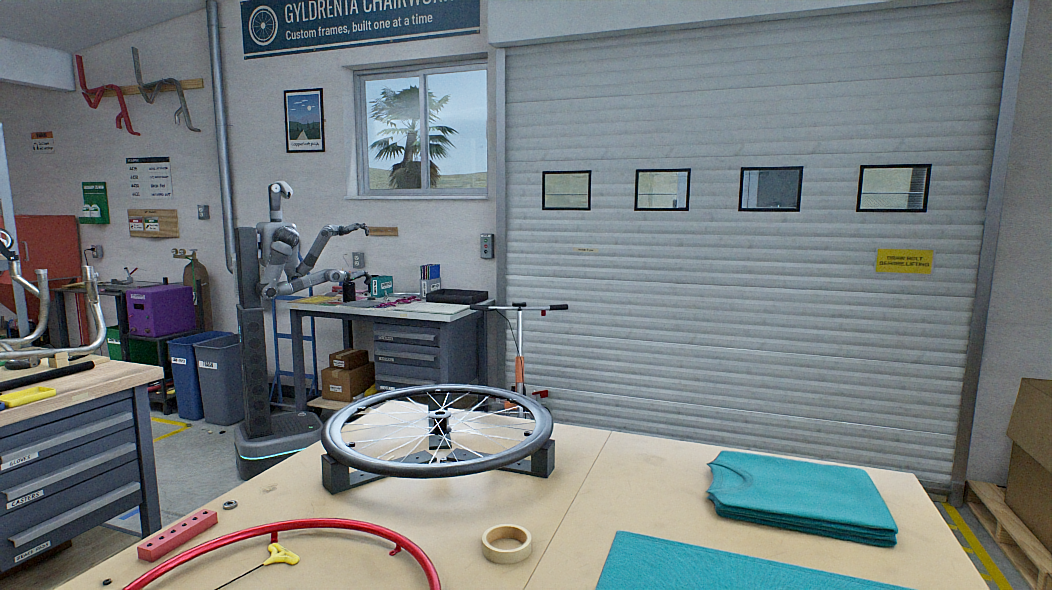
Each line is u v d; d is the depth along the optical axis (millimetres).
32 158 5203
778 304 3120
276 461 3104
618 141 3318
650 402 3435
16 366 2052
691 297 3281
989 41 2670
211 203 4525
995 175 2678
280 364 4518
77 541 2200
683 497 1289
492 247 3696
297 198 4222
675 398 3385
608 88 3302
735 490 1254
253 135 4280
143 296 4045
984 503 2731
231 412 3956
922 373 2919
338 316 3508
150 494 2197
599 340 3499
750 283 3162
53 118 5026
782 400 3178
